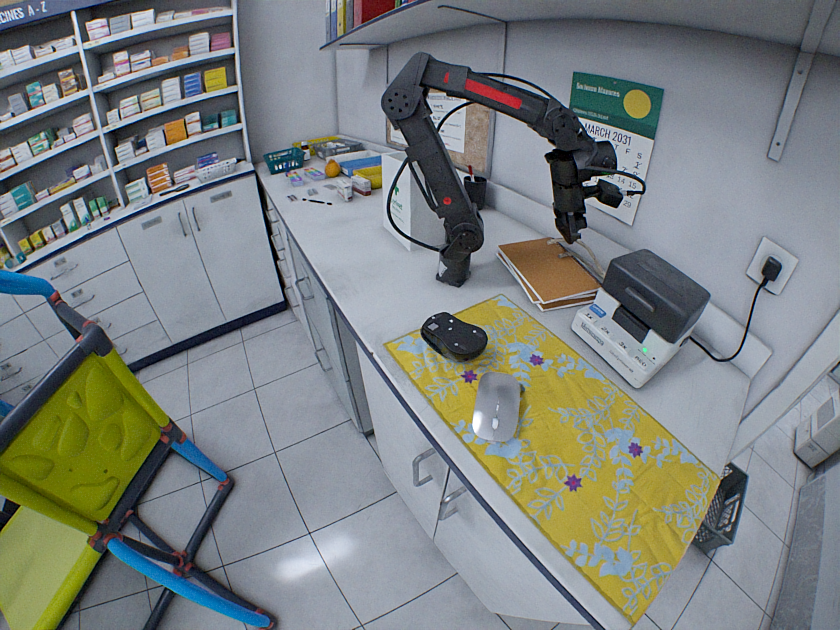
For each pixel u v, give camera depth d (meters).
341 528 0.986
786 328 0.344
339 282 0.628
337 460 1.216
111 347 0.525
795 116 0.219
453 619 0.729
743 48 0.236
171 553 0.719
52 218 0.922
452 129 0.973
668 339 0.396
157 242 1.184
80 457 0.419
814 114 0.192
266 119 1.527
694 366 0.458
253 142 1.566
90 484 0.432
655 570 0.215
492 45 0.686
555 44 0.542
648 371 0.399
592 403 0.410
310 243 0.761
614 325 0.479
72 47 0.511
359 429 1.252
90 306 1.049
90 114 0.748
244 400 1.404
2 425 0.237
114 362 0.536
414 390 0.434
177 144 1.136
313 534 0.952
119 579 0.580
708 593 0.614
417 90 0.393
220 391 1.428
